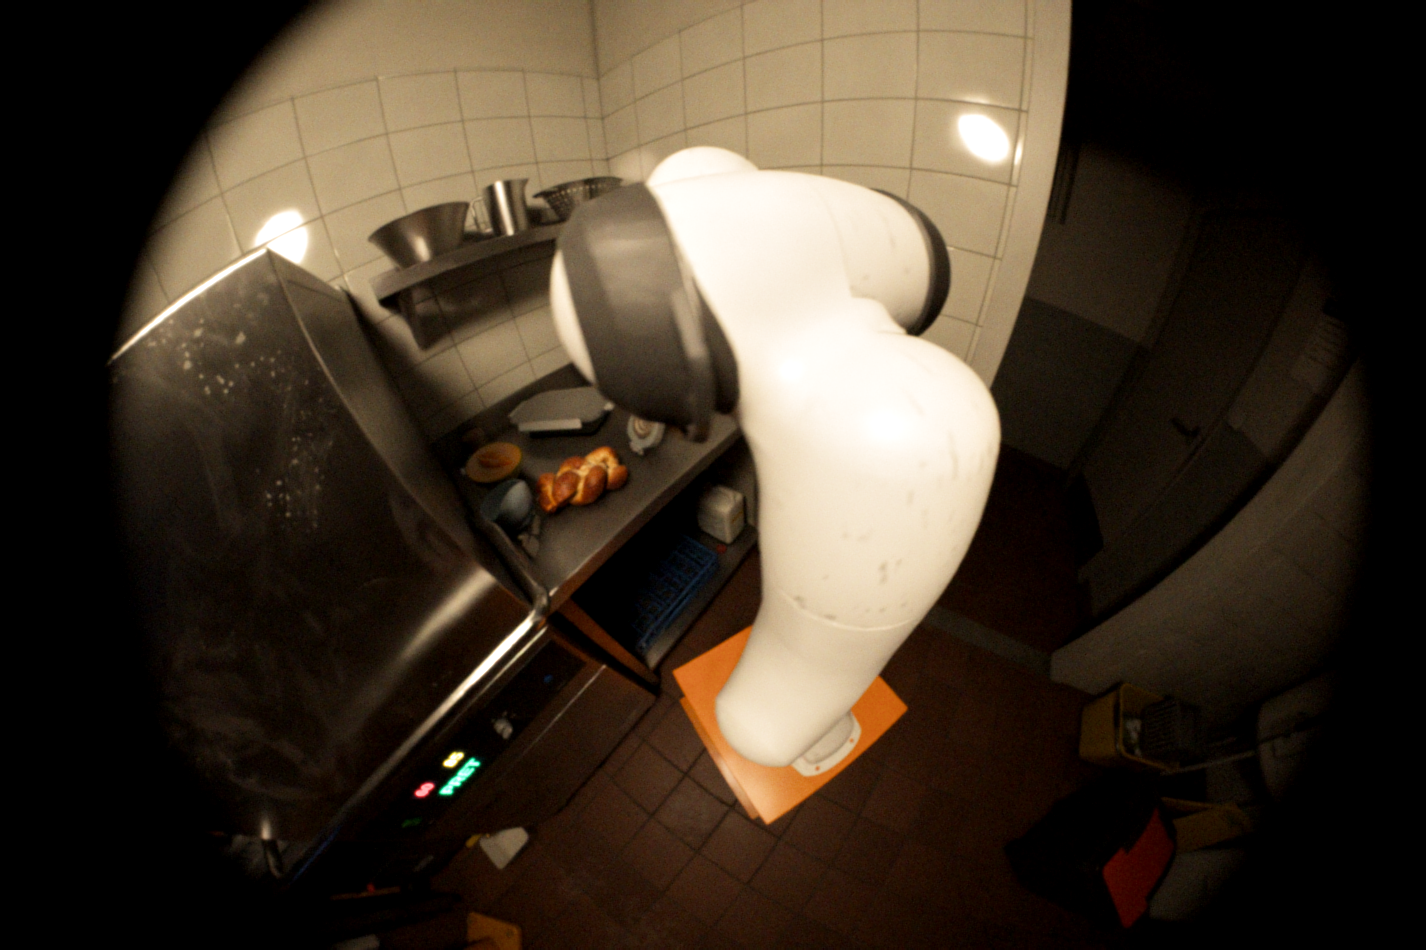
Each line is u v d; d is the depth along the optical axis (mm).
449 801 304
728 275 90
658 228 81
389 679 225
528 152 551
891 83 324
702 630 1303
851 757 433
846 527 99
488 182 520
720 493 1307
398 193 355
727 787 840
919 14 192
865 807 749
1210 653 361
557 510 638
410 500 232
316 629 147
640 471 721
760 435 121
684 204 85
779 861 638
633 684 797
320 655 149
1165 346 811
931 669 1096
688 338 89
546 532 593
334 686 159
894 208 114
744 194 89
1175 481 696
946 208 447
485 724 372
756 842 692
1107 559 1054
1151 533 786
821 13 260
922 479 83
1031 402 1745
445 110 314
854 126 424
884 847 630
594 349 97
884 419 83
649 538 1398
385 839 170
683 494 1429
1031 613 1188
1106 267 968
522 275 747
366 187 284
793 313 101
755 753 206
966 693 993
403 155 309
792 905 516
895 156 430
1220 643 328
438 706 245
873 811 734
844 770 859
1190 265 538
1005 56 180
